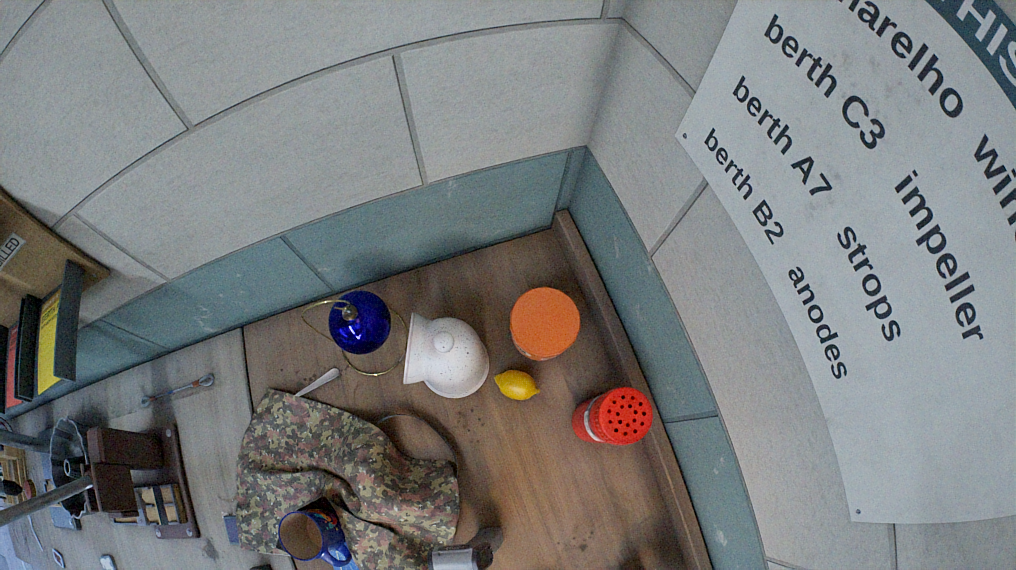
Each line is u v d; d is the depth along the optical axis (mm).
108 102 188
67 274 274
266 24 226
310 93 312
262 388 617
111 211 288
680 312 445
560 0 304
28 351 238
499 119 445
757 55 204
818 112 176
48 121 145
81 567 355
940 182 103
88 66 144
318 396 619
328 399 618
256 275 546
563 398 631
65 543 367
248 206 409
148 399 585
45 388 234
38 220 210
